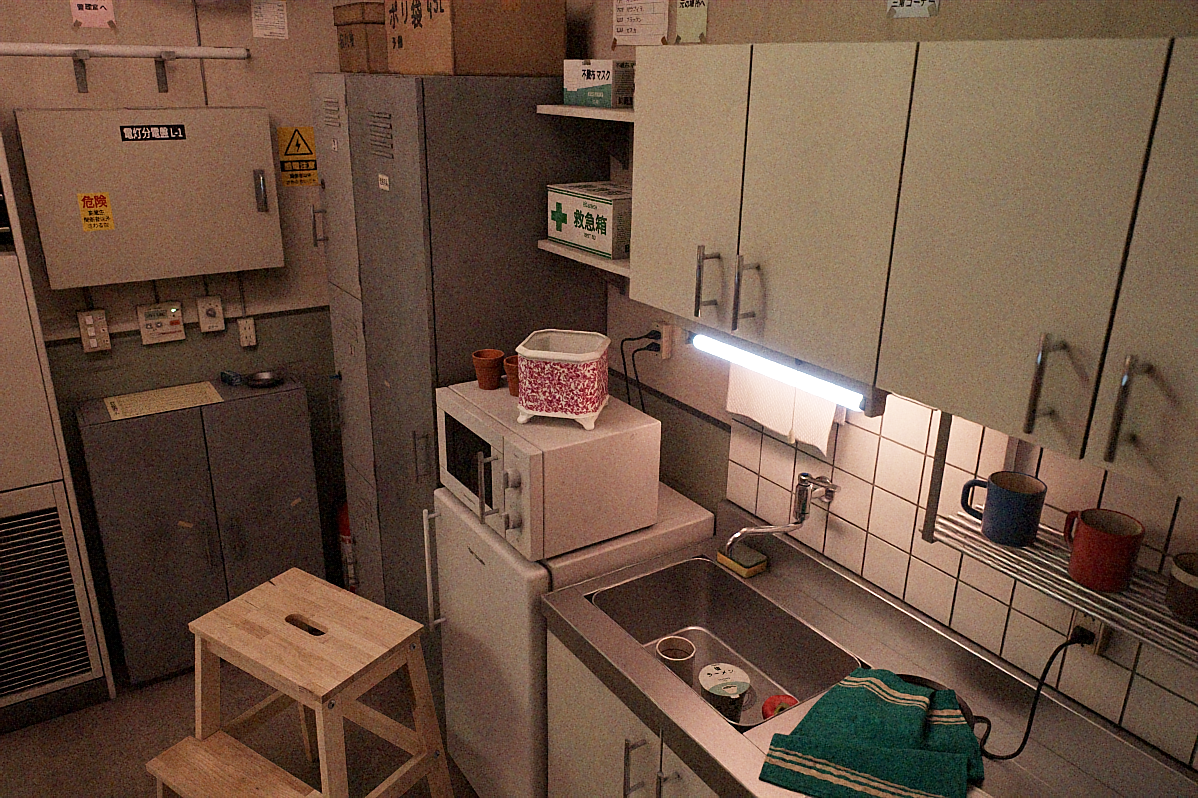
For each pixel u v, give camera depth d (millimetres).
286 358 2943
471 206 2044
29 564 2485
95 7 2378
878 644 1697
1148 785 1312
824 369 1421
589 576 1914
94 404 2606
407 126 1969
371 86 2104
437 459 2194
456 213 2029
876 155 1194
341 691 1857
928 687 1558
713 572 1977
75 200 2371
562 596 1837
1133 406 972
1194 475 932
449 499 2140
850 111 1216
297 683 1833
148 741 2549
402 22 2127
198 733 2111
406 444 2346
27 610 2598
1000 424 1111
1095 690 1380
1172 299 920
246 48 2608
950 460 1528
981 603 1527
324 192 2547
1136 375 936
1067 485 1359
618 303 2299
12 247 2337
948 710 1492
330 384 3053
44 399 2372
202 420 2623
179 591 2723
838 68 1220
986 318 1101
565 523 1853
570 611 1787
